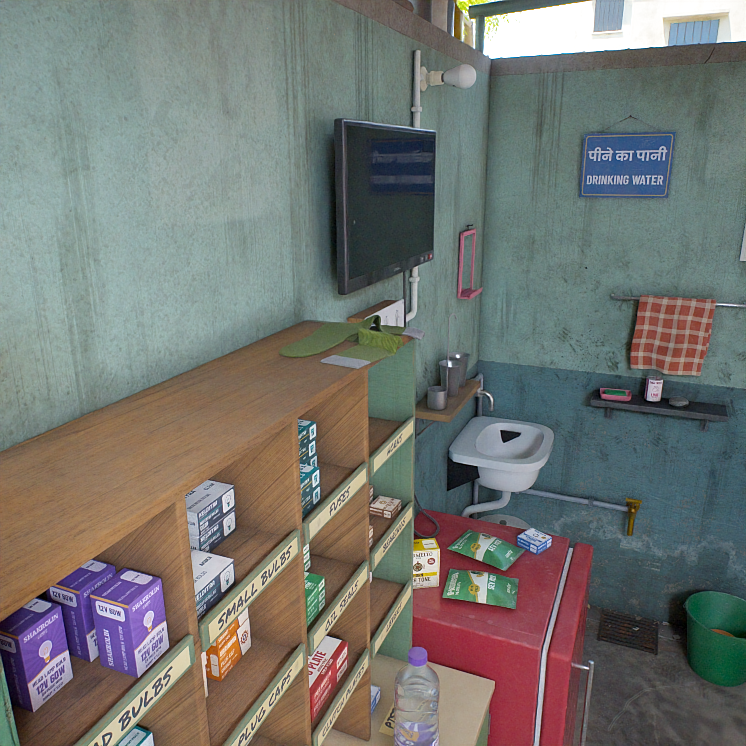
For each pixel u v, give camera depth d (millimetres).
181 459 702
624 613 2814
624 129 2310
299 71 1213
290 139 1211
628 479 2648
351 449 1091
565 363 2619
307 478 945
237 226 1091
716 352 2390
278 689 880
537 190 2481
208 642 716
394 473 1338
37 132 728
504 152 2490
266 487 890
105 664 665
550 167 2440
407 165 1553
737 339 2351
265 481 888
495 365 2737
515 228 2551
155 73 882
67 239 781
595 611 2828
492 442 2702
